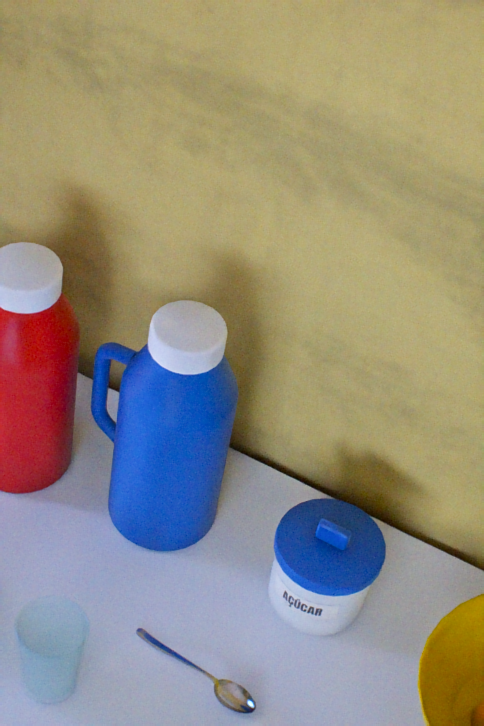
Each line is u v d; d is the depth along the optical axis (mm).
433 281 1312
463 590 1484
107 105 1365
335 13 1184
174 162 1370
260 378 1500
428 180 1245
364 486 1527
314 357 1444
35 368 1355
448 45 1153
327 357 1435
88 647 1380
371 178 1273
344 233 1326
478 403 1378
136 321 1535
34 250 1347
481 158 1205
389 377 1412
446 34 1148
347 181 1287
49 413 1411
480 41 1137
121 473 1411
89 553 1454
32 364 1353
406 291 1334
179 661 1375
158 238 1443
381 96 1214
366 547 1388
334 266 1357
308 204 1325
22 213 1515
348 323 1393
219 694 1358
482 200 1231
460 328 1331
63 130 1412
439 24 1145
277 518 1516
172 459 1357
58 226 1501
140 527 1440
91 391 1600
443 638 1386
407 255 1307
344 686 1388
